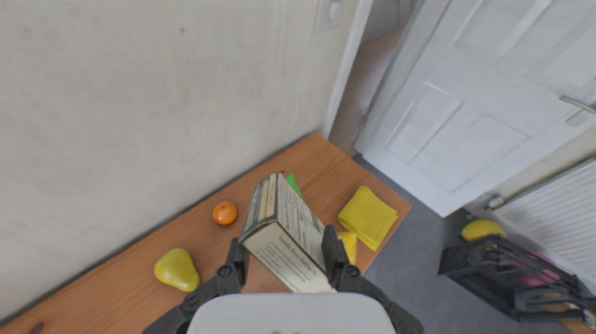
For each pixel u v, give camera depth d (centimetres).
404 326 12.1
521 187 136.9
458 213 166.6
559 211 122.5
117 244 47.6
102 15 23.7
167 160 42.6
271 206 15.9
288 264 15.9
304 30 46.4
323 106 75.6
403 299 124.6
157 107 34.5
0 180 26.5
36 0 20.1
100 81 27.3
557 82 88.4
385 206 59.8
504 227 155.6
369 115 166.1
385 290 126.3
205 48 33.9
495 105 105.9
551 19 81.2
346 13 52.6
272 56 44.7
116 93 29.3
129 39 26.7
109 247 46.5
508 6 87.2
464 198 141.8
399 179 172.4
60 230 36.1
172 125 38.5
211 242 50.4
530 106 97.3
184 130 40.9
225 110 45.0
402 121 146.2
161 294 43.1
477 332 119.2
